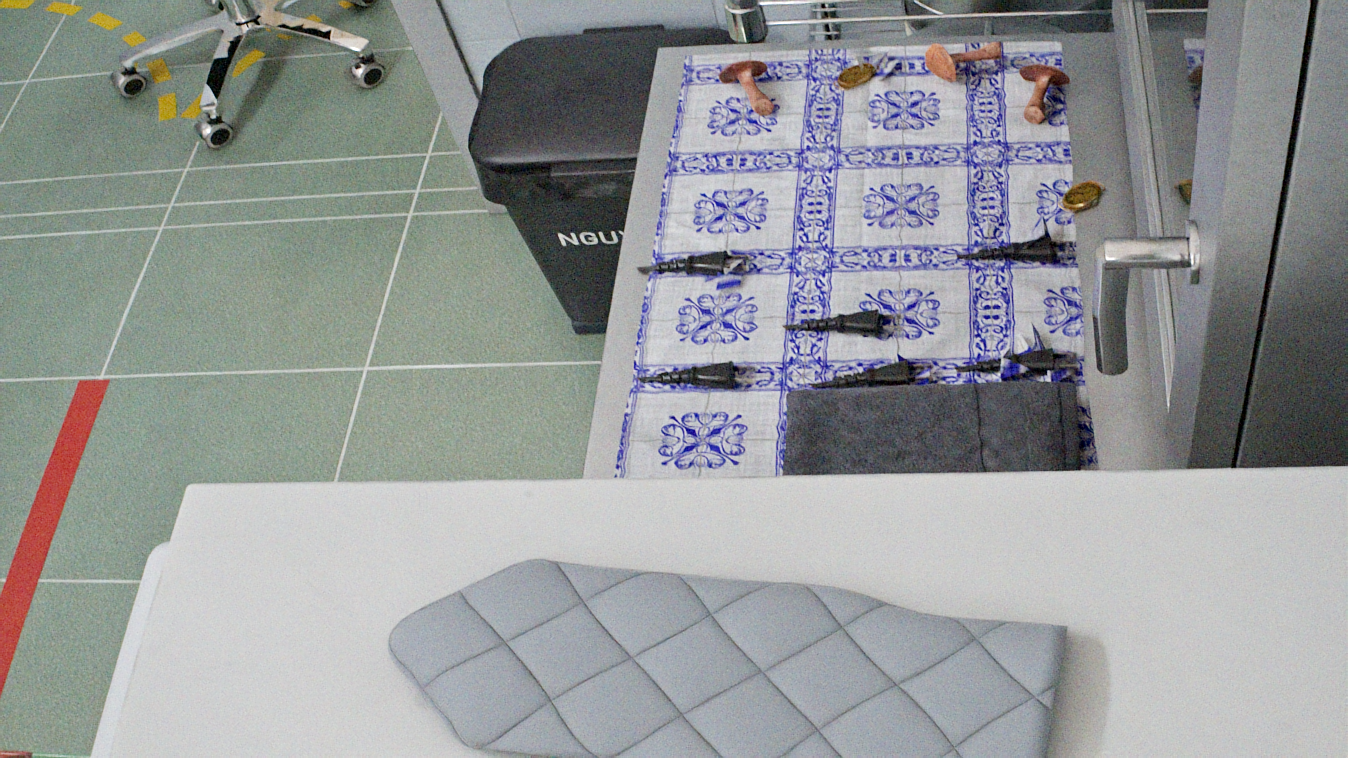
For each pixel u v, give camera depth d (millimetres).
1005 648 663
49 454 2330
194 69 2847
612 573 706
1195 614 681
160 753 681
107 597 2167
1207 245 726
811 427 1092
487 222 2530
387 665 699
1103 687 664
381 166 2633
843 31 2124
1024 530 713
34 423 2369
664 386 1161
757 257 1227
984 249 1203
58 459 2322
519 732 661
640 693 665
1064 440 1081
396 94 2741
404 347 2389
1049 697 647
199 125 2671
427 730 678
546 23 2172
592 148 1986
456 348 2379
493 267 2470
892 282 1201
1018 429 1082
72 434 2348
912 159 1276
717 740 650
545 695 668
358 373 2367
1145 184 1083
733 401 1148
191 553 744
